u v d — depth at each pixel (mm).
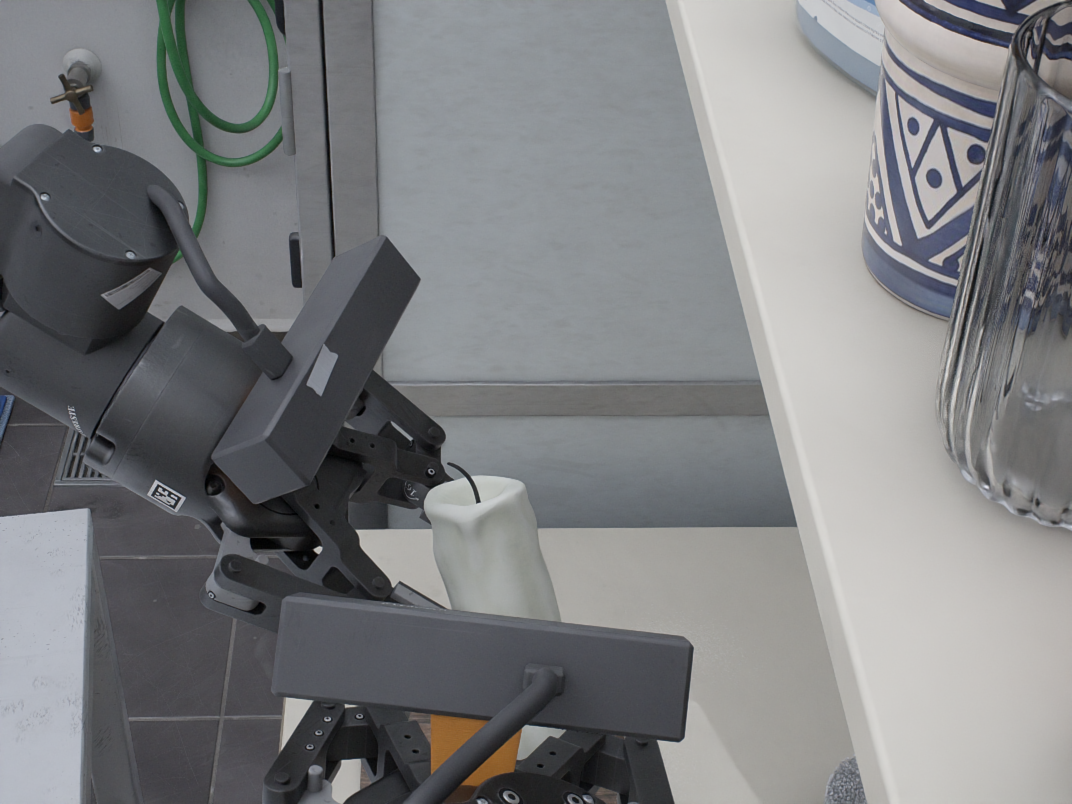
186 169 2442
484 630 485
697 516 1282
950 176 393
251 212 2494
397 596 653
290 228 2516
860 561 350
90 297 601
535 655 484
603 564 1172
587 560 1174
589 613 1133
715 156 490
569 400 1198
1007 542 356
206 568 2332
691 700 1075
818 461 375
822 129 498
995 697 321
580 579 1159
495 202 1093
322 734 555
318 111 1042
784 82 521
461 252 1117
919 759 308
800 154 485
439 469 699
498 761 493
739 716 1065
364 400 709
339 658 485
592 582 1157
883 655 329
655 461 1244
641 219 1107
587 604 1140
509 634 485
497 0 1003
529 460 1238
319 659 485
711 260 1131
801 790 1020
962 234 401
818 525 359
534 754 547
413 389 1184
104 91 2356
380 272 645
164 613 2261
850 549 352
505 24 1013
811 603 1148
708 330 1169
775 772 1031
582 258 1125
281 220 2506
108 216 598
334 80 1027
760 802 1012
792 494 384
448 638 485
